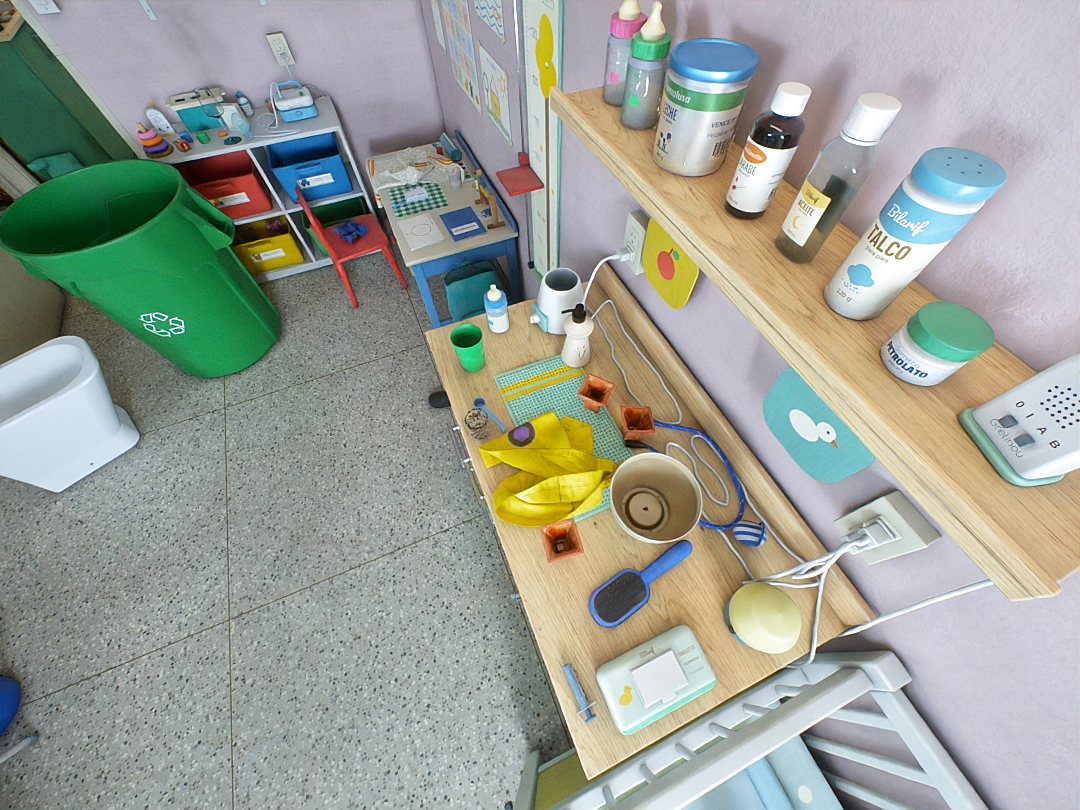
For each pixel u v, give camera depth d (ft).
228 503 5.744
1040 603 1.473
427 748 4.329
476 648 4.801
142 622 4.975
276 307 7.729
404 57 7.131
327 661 4.747
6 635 4.915
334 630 4.911
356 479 5.914
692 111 1.631
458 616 4.978
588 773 2.011
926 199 1.058
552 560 2.325
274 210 7.204
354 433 6.307
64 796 4.158
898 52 1.311
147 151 5.994
